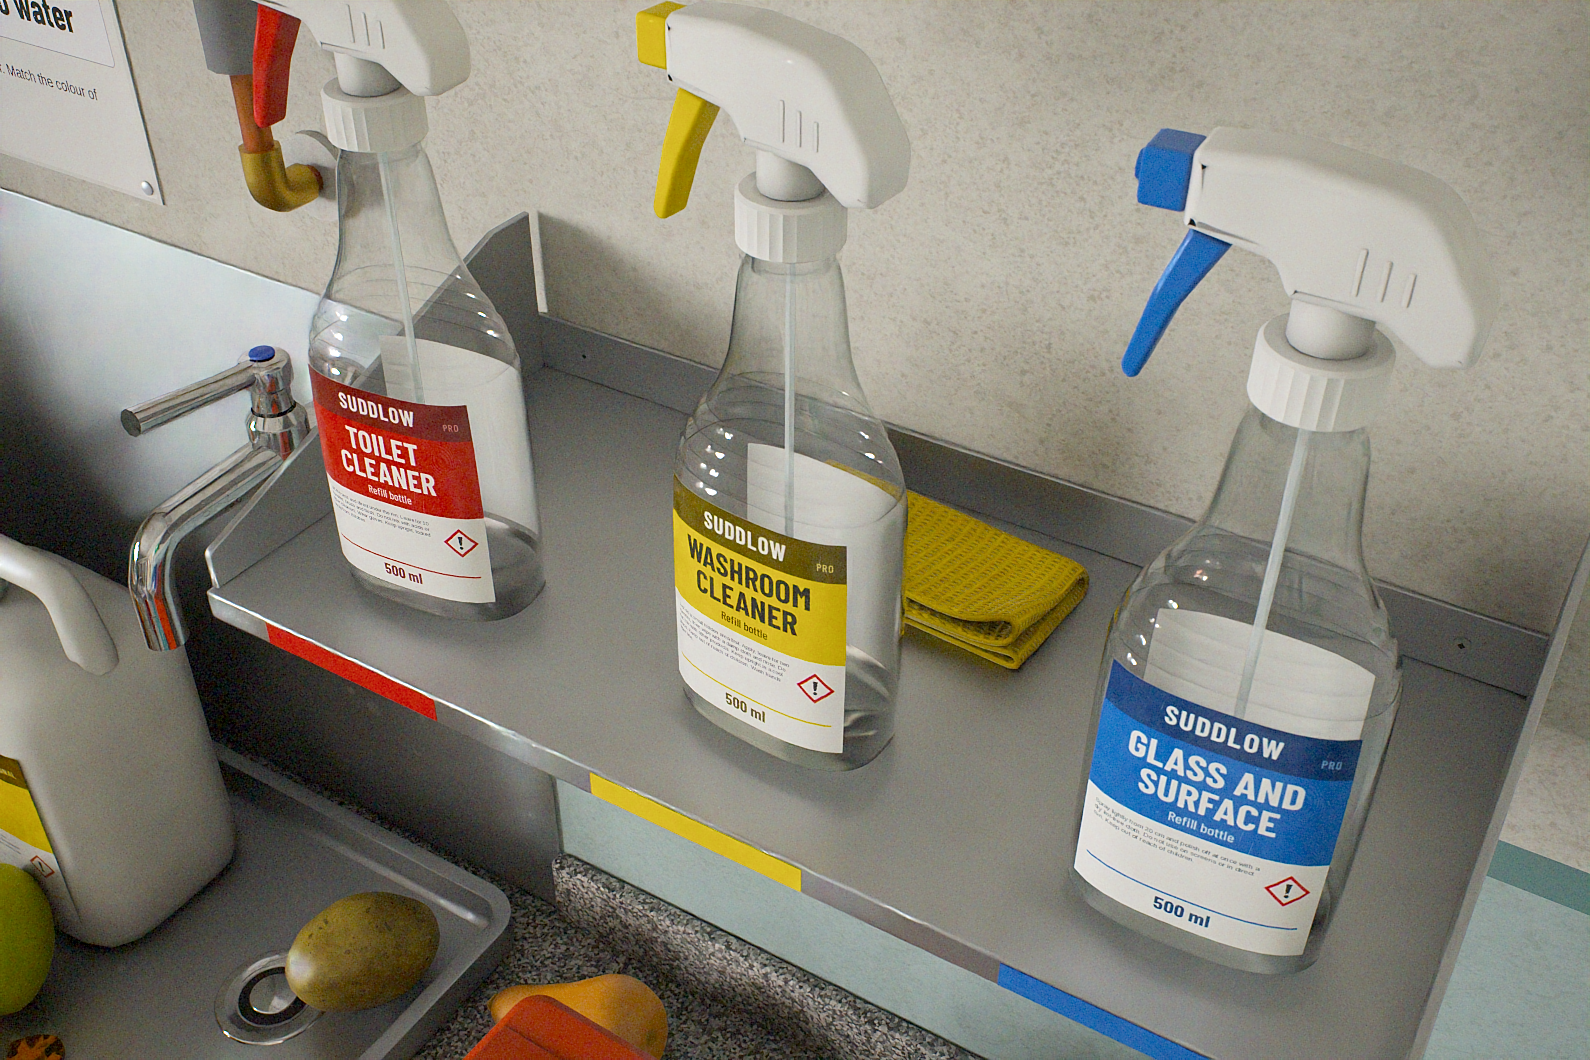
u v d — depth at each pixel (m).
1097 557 0.681
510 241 0.752
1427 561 0.608
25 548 0.937
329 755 1.144
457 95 0.748
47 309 1.032
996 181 0.621
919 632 0.639
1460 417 0.572
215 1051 0.983
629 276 0.750
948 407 0.691
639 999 0.950
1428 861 0.543
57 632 0.936
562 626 0.640
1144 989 0.499
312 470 0.684
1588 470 0.557
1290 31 0.533
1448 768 0.580
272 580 0.663
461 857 1.127
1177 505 0.655
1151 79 0.567
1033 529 0.696
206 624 1.140
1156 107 0.571
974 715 0.600
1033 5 0.576
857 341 0.699
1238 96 0.554
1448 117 0.521
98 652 0.941
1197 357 0.615
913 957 0.909
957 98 0.611
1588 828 0.632
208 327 0.947
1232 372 0.610
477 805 1.071
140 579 0.803
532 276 0.776
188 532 0.812
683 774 0.573
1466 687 0.616
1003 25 0.586
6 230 1.009
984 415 0.683
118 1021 1.000
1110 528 0.674
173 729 1.006
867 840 0.548
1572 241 0.520
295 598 0.653
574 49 0.697
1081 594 0.654
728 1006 1.015
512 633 0.636
